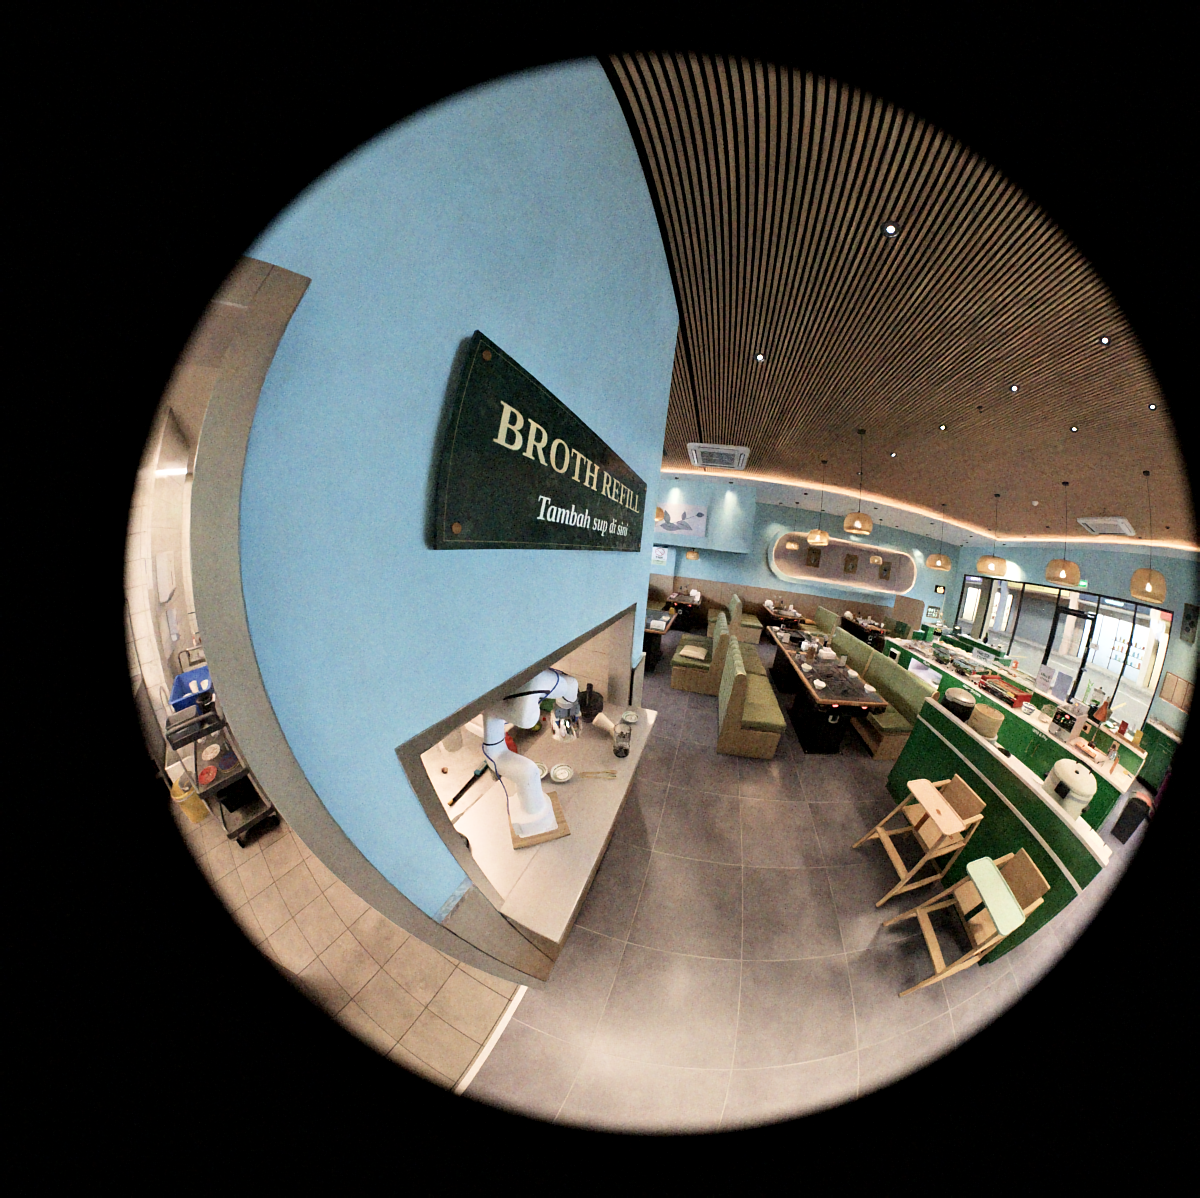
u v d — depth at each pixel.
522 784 0.554
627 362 0.718
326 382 0.083
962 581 4.951
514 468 0.366
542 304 0.305
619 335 0.613
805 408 2.028
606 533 0.782
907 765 1.414
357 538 0.169
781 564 6.398
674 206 0.437
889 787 1.530
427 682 0.274
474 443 0.277
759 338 1.291
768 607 6.232
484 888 0.297
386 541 0.204
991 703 1.505
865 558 5.883
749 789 1.772
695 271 0.837
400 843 0.173
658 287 0.783
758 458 3.605
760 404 2.182
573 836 0.606
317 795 0.087
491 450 0.309
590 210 0.245
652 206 0.439
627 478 0.876
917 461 2.205
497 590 0.408
